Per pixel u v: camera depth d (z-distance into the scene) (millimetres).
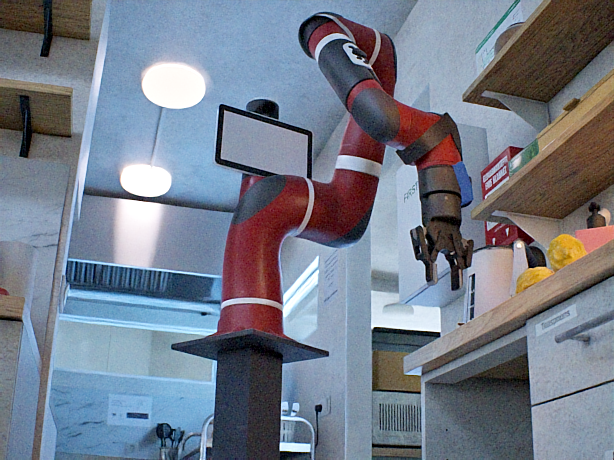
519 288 1276
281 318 1643
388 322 7357
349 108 1485
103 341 7488
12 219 1943
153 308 5336
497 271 1589
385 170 3437
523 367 1568
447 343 1448
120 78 3534
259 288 1625
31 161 2015
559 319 1124
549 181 1623
